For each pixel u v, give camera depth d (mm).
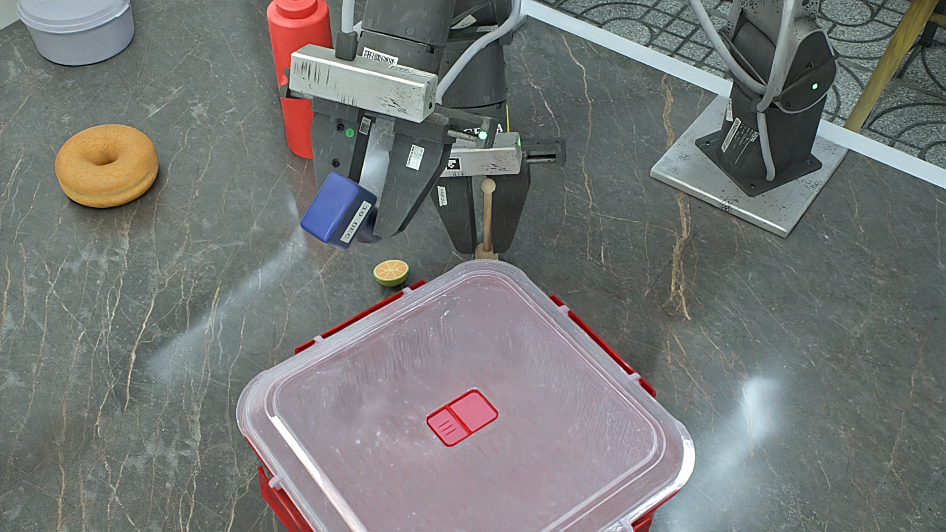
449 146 735
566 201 1031
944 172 1067
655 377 892
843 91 2449
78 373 890
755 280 965
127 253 981
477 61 866
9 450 840
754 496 818
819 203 1032
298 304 942
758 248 992
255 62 1173
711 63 2515
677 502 814
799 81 921
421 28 697
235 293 950
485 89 875
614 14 2644
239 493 816
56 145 1080
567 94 1140
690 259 982
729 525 801
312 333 920
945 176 1063
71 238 993
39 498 812
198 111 1117
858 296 953
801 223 1014
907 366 902
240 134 1093
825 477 829
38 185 1041
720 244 995
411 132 711
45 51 1157
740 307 944
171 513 804
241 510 806
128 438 848
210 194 1034
